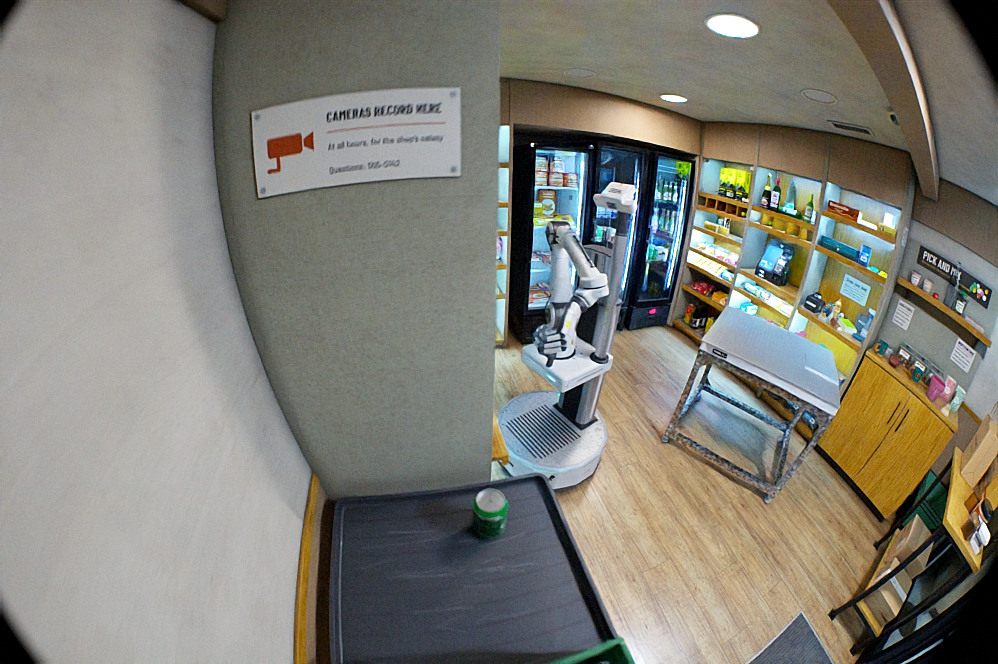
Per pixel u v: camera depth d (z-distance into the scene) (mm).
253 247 409
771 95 1044
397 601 445
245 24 247
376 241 454
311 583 439
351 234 440
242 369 423
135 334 197
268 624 259
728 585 909
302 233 421
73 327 114
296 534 469
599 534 1334
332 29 295
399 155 401
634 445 1855
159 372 230
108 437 137
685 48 920
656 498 1480
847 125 813
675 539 1229
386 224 446
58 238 92
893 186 721
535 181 2385
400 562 524
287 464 522
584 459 1492
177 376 261
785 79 781
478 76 373
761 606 731
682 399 1677
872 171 852
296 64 306
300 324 482
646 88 1716
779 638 526
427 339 545
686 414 2058
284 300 458
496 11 327
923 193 555
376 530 586
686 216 2704
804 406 1057
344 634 364
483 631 400
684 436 1737
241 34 254
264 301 450
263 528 366
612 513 1437
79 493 83
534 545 566
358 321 503
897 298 960
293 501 502
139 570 111
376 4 290
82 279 125
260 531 355
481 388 619
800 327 1843
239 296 434
